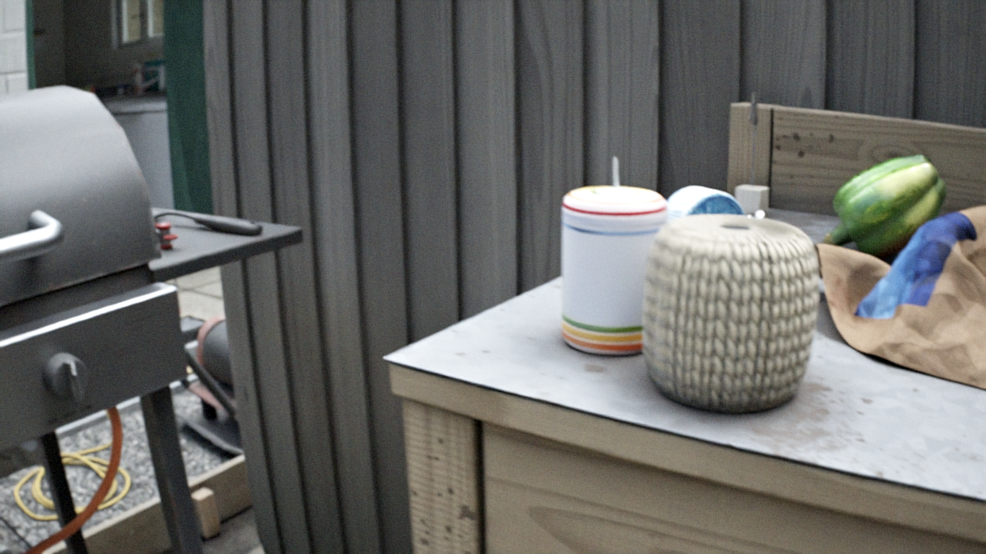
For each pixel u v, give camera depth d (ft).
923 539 0.881
